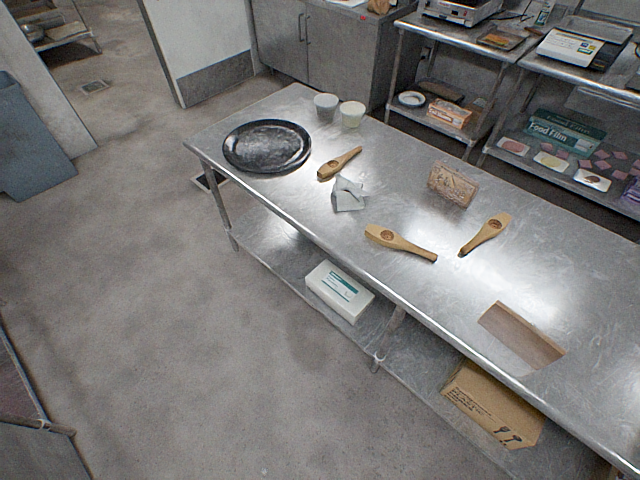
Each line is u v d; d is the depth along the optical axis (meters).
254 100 3.364
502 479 1.441
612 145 2.490
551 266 1.064
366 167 1.366
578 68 1.895
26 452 1.114
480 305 0.980
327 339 1.828
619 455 0.751
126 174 2.673
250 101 3.353
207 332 1.854
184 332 1.854
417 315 0.973
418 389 1.434
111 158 2.799
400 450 1.508
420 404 1.625
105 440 1.534
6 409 1.389
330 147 1.449
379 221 1.184
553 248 1.109
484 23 2.307
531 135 2.570
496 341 0.913
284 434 1.548
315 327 1.871
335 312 1.657
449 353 1.530
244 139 1.481
